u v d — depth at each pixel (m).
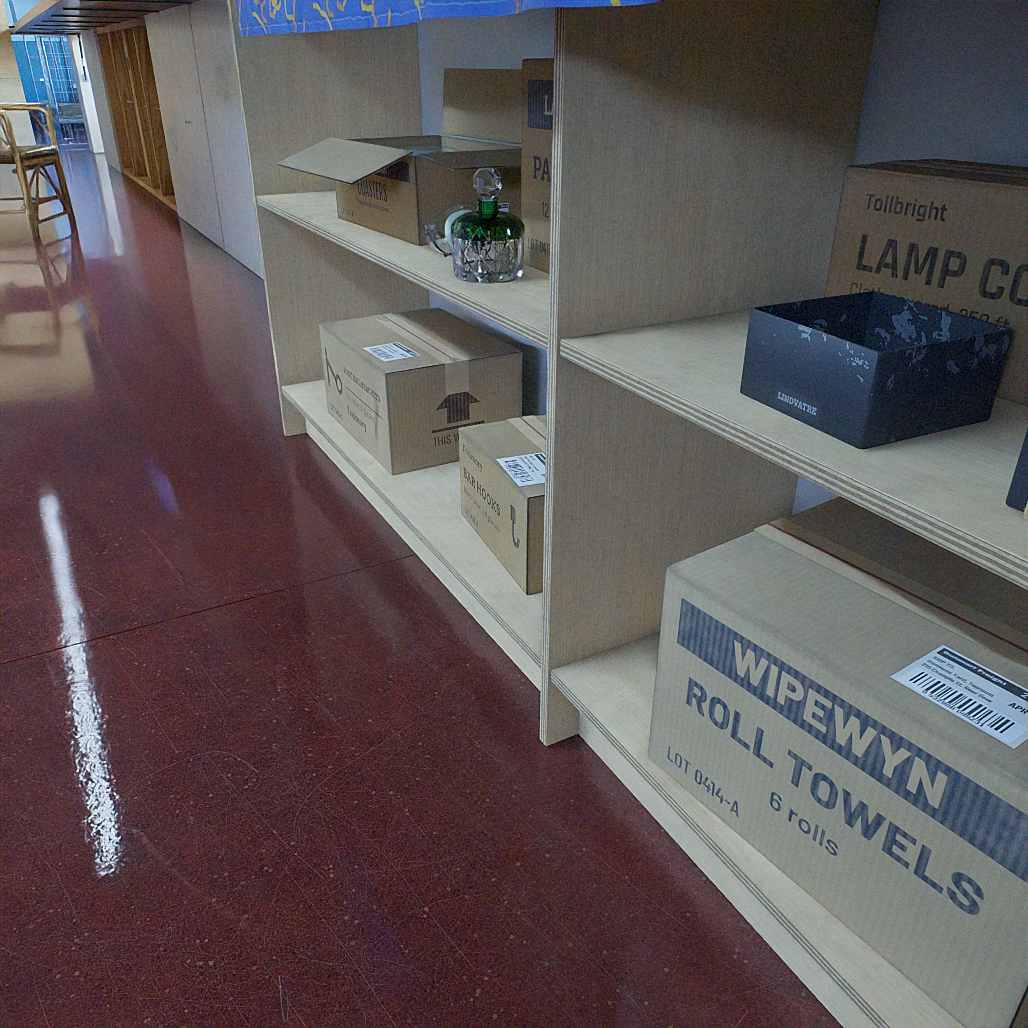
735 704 0.815
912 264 0.781
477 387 1.624
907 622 0.761
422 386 1.567
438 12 0.738
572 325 0.902
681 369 0.813
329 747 1.161
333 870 0.984
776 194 0.963
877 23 0.935
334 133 1.886
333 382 1.815
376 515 1.755
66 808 1.066
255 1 1.225
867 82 0.962
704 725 0.862
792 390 0.694
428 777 1.113
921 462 0.625
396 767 1.128
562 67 0.784
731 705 0.820
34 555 1.611
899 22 0.913
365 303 2.079
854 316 0.774
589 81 0.800
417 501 1.522
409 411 1.575
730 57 0.862
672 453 1.050
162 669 1.309
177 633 1.392
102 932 0.914
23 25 6.132
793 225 0.994
